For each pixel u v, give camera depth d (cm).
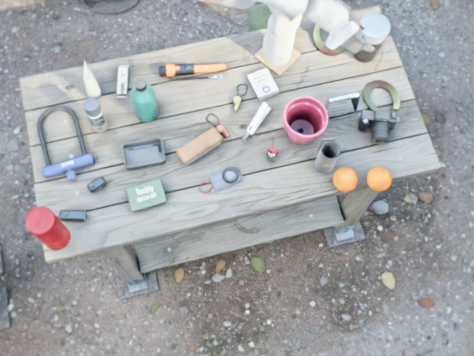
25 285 262.7
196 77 211.9
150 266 242.9
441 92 302.8
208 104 209.0
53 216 168.6
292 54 215.9
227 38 218.5
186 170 200.3
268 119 207.8
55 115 205.6
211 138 199.6
